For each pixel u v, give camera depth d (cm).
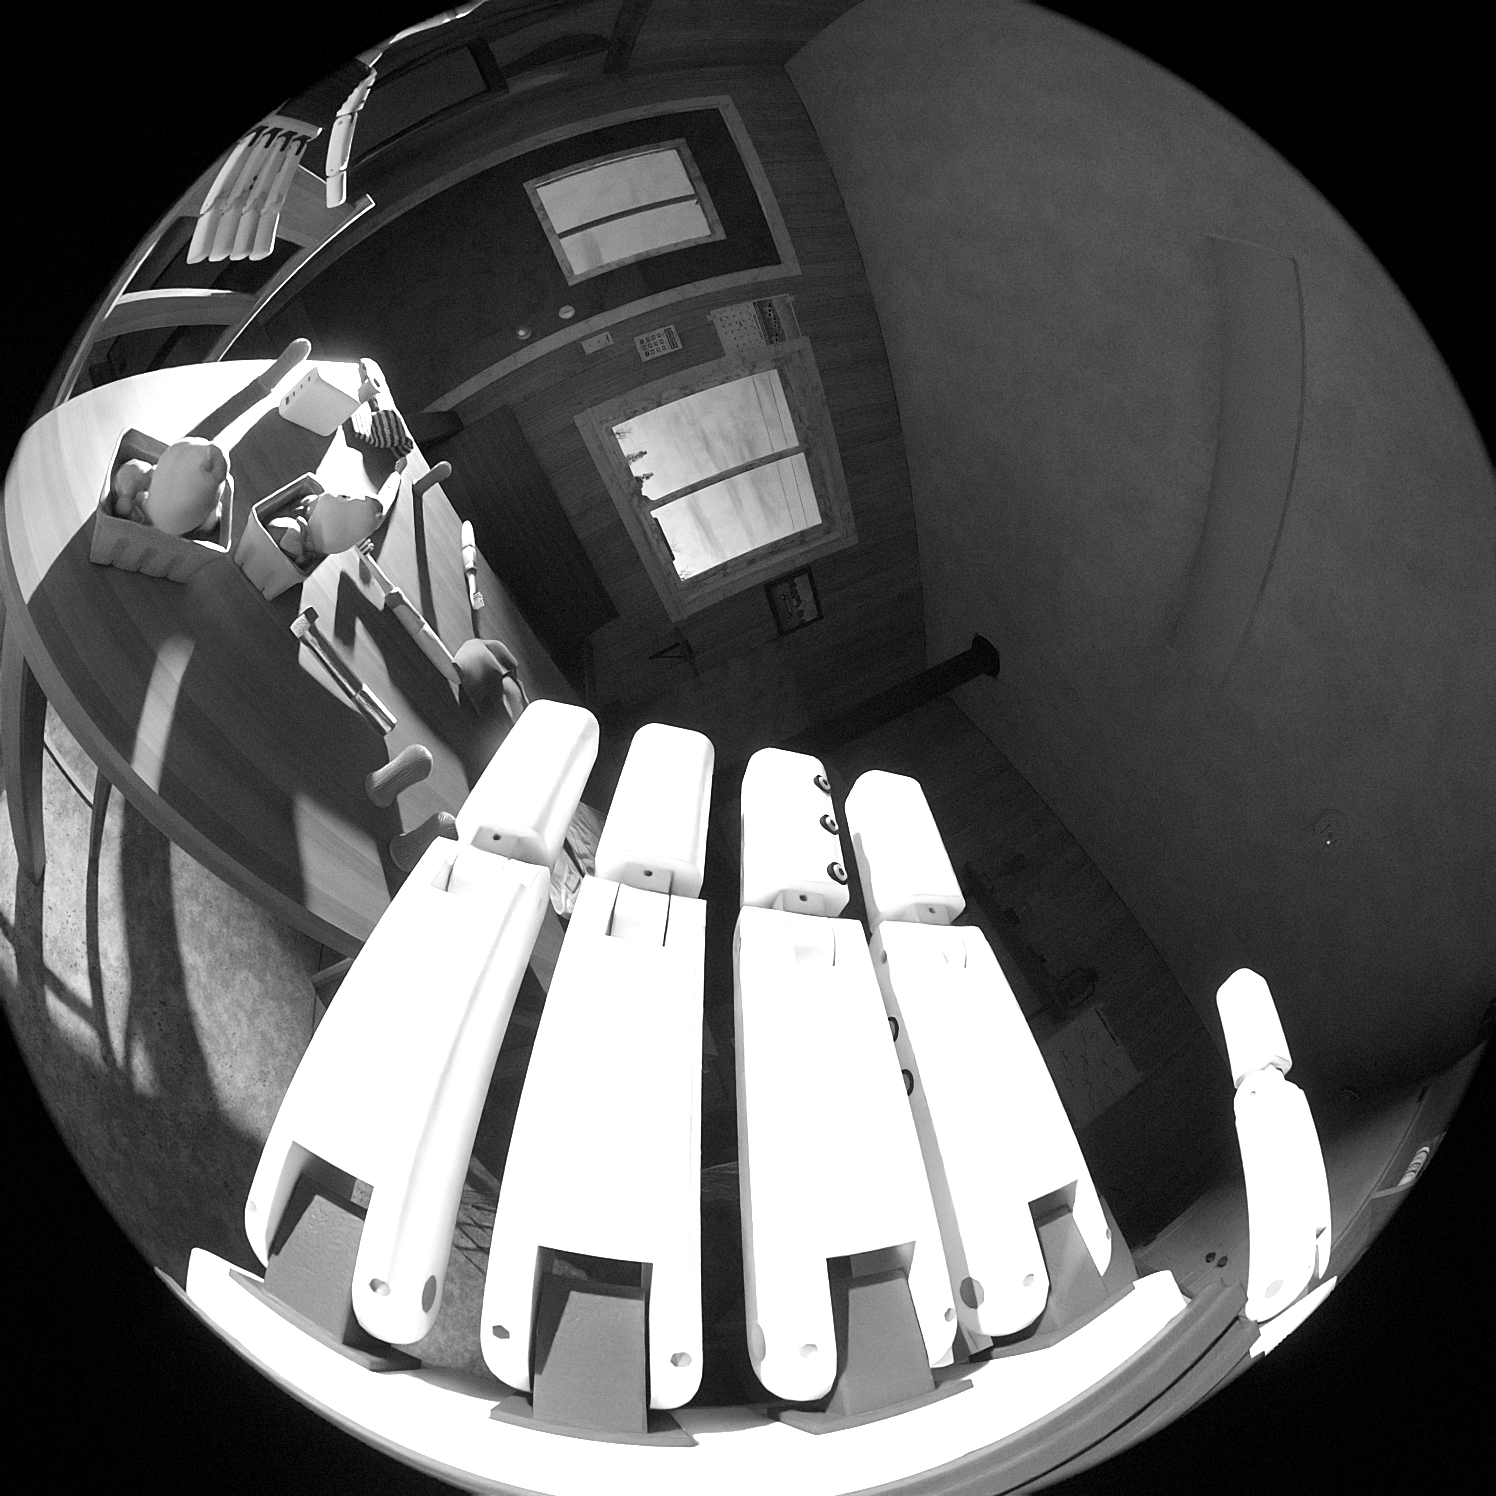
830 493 205.4
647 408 158.1
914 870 6.2
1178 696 108.3
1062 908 184.6
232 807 14.2
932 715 287.4
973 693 257.7
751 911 5.2
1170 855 132.0
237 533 16.4
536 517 156.1
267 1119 26.8
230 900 43.5
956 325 109.5
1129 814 154.0
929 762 265.9
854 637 266.4
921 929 5.5
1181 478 71.4
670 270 108.7
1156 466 77.3
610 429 159.3
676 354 136.0
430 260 69.6
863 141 58.0
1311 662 52.1
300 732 21.8
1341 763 47.1
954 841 229.2
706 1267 97.0
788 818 6.5
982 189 51.2
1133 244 32.7
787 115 55.2
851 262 118.8
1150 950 151.1
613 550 186.7
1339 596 37.2
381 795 28.0
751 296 124.7
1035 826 217.2
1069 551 132.0
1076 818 197.4
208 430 10.8
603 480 162.9
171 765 10.1
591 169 65.1
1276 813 74.6
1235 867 95.8
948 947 5.4
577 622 192.4
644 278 108.5
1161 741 123.3
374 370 37.8
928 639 282.9
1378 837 33.6
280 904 15.8
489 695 54.1
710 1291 86.1
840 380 160.8
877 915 6.2
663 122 52.1
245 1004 36.7
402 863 27.9
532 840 5.2
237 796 14.8
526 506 151.2
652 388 142.5
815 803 6.9
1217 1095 87.9
